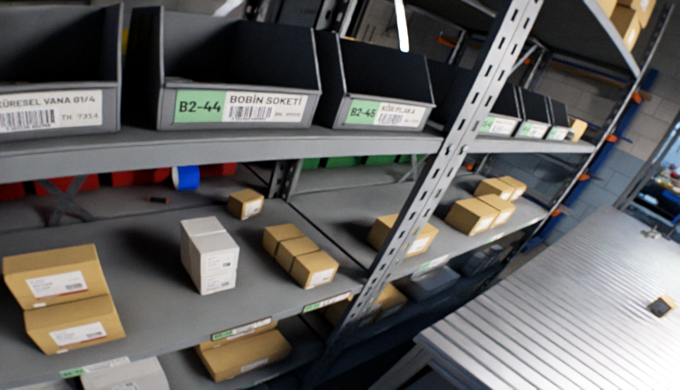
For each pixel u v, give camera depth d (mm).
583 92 2346
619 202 2389
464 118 459
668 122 1913
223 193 859
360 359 1259
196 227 532
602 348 588
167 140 249
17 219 553
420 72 439
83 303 373
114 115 227
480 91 437
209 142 273
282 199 906
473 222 932
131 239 613
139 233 636
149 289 516
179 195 800
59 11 278
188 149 265
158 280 540
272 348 774
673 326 704
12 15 243
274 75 378
